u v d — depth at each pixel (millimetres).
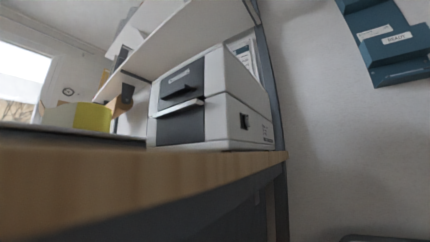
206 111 197
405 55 300
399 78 295
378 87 351
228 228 211
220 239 189
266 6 642
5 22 1063
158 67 886
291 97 513
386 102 339
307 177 434
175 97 244
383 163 322
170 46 713
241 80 239
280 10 594
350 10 409
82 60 1752
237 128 195
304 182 436
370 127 355
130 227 66
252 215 295
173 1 974
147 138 276
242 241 241
